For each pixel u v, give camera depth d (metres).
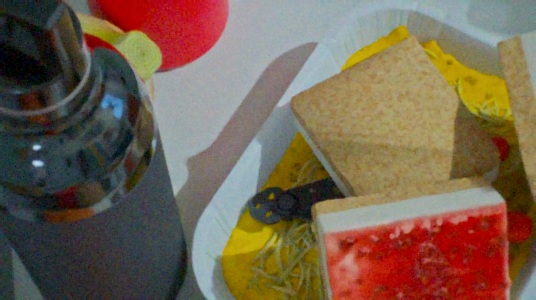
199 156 0.594
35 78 0.372
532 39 0.514
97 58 0.411
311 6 0.632
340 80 0.537
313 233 0.547
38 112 0.383
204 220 0.535
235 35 0.625
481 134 0.517
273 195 0.559
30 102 0.376
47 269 0.473
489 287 0.491
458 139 0.517
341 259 0.474
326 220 0.479
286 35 0.624
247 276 0.540
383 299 0.485
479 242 0.482
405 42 0.543
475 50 0.579
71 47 0.368
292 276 0.540
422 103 0.527
